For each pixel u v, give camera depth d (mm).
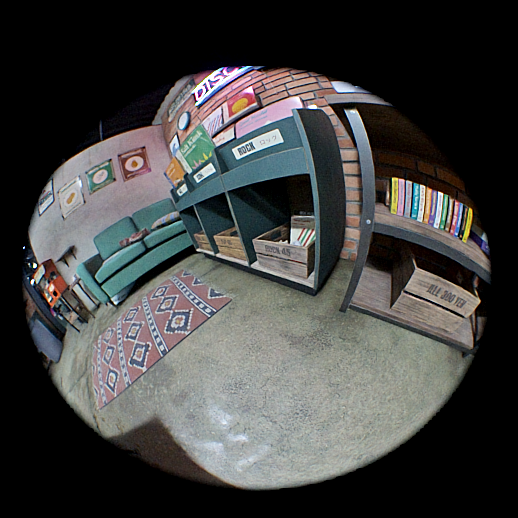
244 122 254
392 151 158
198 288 811
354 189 451
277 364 373
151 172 1036
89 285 551
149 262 971
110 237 887
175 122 518
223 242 769
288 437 151
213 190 483
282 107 143
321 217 311
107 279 742
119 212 992
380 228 218
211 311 628
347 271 658
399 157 156
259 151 280
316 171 226
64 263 505
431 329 176
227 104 273
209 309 642
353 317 437
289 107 134
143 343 501
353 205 508
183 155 413
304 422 187
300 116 114
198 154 384
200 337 515
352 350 336
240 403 274
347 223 600
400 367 201
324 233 361
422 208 126
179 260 1341
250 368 377
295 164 234
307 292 593
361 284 453
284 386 304
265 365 378
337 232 491
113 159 488
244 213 548
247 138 245
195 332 541
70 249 538
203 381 348
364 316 422
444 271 224
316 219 313
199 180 537
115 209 929
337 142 295
